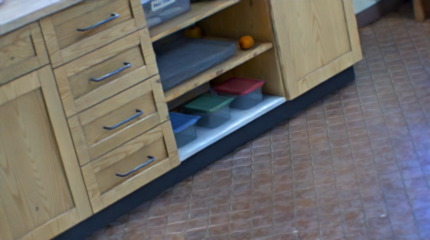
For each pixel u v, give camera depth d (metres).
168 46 4.639
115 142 3.974
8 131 3.662
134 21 3.965
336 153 4.230
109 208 4.077
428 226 3.527
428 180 3.838
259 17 4.515
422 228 3.523
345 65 4.813
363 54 5.256
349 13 4.787
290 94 4.590
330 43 4.737
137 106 4.034
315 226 3.699
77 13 3.787
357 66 5.115
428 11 5.543
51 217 3.828
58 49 3.751
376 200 3.780
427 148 4.089
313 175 4.090
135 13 3.963
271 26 4.489
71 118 3.825
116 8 3.911
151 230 3.949
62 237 3.943
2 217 3.679
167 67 4.396
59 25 3.750
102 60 3.887
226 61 4.417
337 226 3.664
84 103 3.856
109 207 4.076
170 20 4.244
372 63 5.107
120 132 3.984
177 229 3.910
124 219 4.089
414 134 4.236
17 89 3.657
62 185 3.844
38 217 3.790
